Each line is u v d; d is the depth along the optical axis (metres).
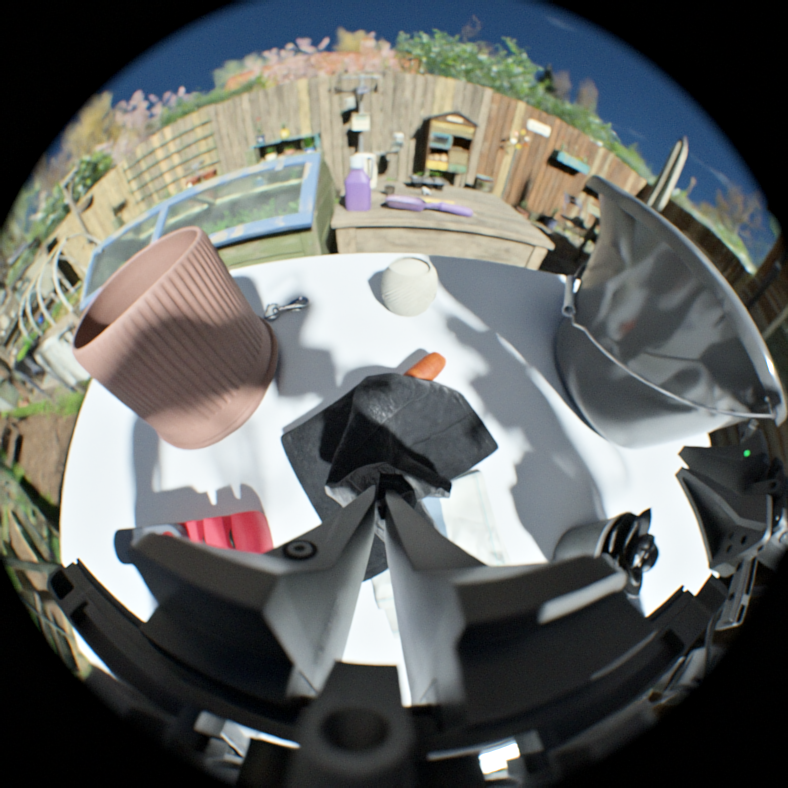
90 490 0.152
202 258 0.122
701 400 0.087
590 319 0.194
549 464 0.227
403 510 0.070
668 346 0.105
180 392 0.142
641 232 0.092
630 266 0.119
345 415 0.216
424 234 0.662
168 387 0.130
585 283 0.201
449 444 0.232
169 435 0.171
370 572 0.166
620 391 0.174
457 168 2.054
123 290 0.131
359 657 0.130
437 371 0.251
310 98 1.231
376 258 0.390
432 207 0.680
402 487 0.090
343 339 0.294
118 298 0.128
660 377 0.122
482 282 0.374
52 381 0.807
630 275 0.122
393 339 0.297
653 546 0.093
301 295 0.334
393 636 0.144
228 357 0.171
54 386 1.011
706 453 0.061
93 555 0.106
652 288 0.103
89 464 0.170
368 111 1.514
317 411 0.246
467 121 1.474
